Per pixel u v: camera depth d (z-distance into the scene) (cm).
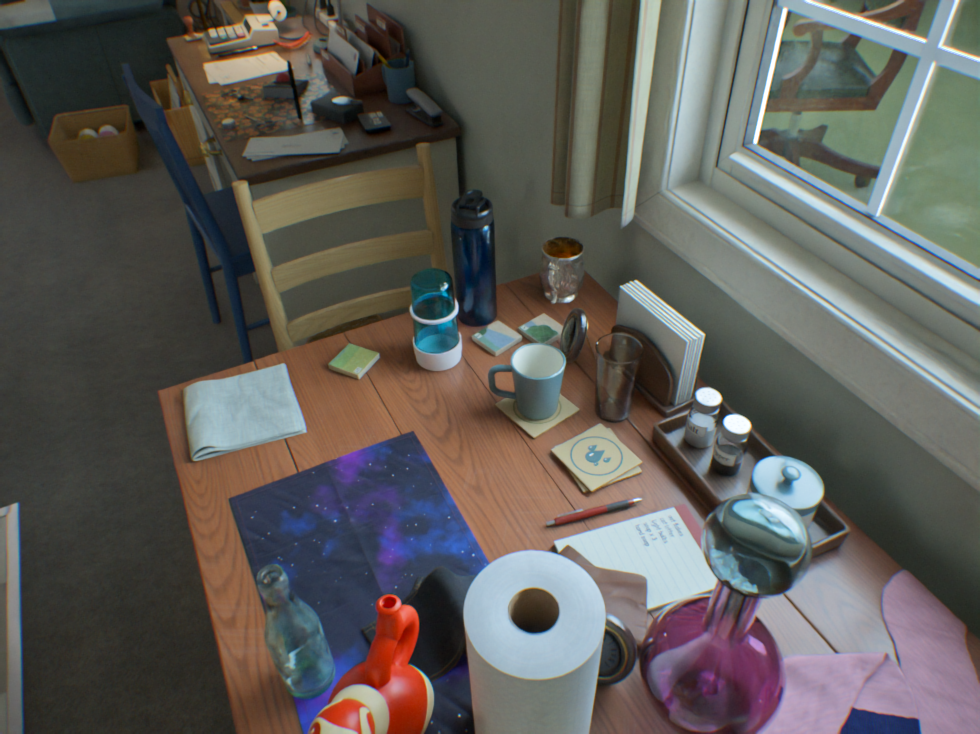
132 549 187.7
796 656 84.0
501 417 114.8
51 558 186.4
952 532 94.8
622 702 81.7
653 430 108.8
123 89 356.1
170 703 158.3
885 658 84.2
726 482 103.2
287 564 95.9
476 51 175.3
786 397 115.2
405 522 100.4
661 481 104.6
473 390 119.5
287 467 108.3
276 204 141.4
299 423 114.4
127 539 190.0
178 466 109.0
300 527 100.2
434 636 86.5
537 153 163.9
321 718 64.6
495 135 180.7
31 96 341.1
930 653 84.6
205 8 510.2
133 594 178.1
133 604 176.1
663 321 108.9
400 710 70.0
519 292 139.1
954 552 95.5
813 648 85.8
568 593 65.9
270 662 86.2
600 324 131.3
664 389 112.3
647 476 105.3
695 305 128.9
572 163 118.6
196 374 236.9
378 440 111.8
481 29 169.3
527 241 183.6
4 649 168.5
